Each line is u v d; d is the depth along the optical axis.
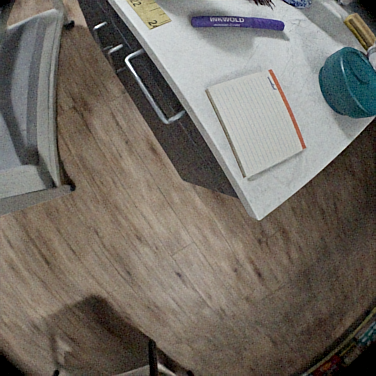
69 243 1.031
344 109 0.233
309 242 1.229
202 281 1.139
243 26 0.232
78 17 0.963
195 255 1.126
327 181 1.228
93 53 0.999
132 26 0.230
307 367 1.365
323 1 0.262
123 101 1.039
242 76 0.244
